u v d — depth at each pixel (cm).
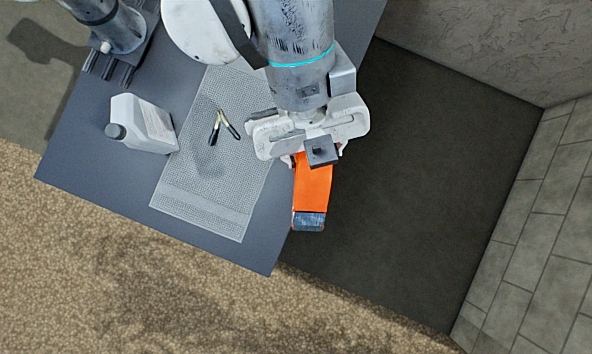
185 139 92.3
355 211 171.2
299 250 170.3
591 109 142.2
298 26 30.2
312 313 171.6
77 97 93.0
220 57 34.1
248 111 92.7
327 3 30.5
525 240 146.1
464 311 165.0
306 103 37.9
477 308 156.9
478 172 172.2
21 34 174.8
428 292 169.6
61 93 173.5
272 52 33.2
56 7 175.4
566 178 139.0
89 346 170.6
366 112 44.3
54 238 172.9
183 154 92.2
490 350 138.2
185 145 92.3
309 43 31.9
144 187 92.0
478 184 171.9
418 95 173.8
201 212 91.5
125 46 88.7
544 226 139.2
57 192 173.9
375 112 173.4
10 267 172.2
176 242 172.9
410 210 171.3
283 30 30.5
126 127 68.6
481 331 147.9
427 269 170.1
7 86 173.6
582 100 149.7
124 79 91.6
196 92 93.2
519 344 125.9
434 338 171.2
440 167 172.3
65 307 171.4
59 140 92.5
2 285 171.8
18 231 173.0
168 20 31.2
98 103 93.0
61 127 92.7
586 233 119.0
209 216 91.5
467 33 142.7
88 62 91.4
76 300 171.6
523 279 137.7
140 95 93.1
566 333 110.2
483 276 162.6
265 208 91.8
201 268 172.4
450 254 170.4
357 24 94.1
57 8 175.4
